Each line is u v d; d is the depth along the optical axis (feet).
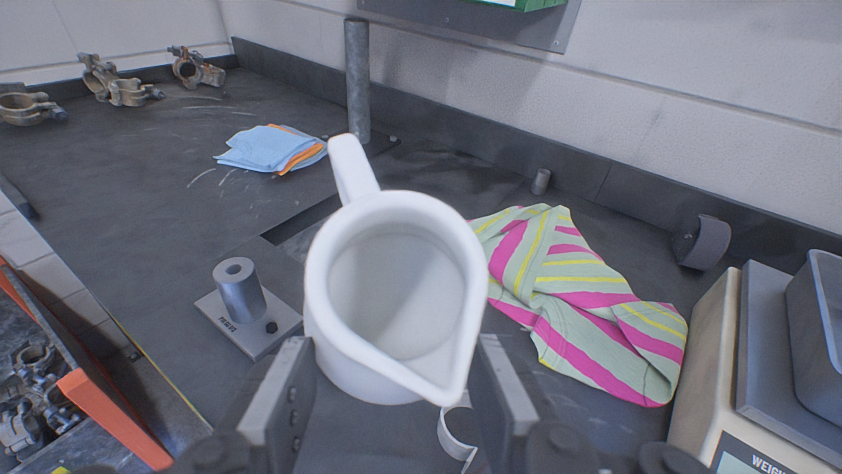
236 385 1.208
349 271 0.486
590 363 1.365
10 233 3.091
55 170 2.088
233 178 2.183
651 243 2.037
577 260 1.676
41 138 2.357
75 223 1.754
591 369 1.349
